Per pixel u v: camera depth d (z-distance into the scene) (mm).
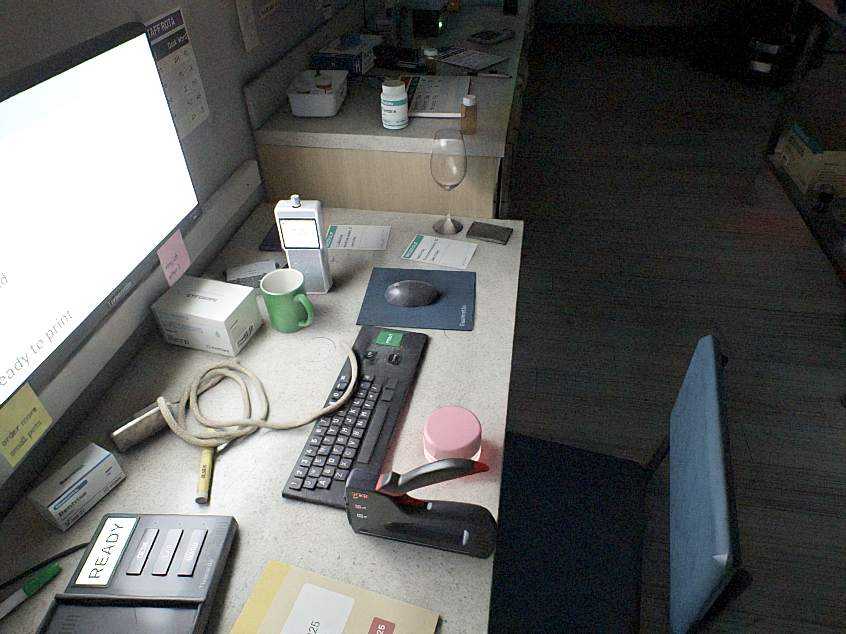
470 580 711
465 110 1302
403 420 909
